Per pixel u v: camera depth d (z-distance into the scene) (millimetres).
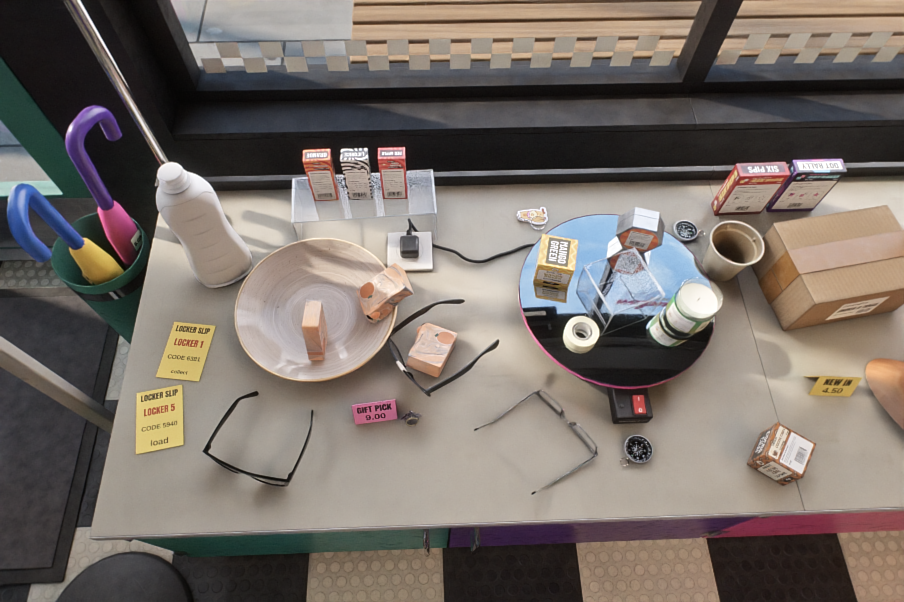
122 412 1047
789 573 1404
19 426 1534
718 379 1086
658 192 1273
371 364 1092
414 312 1140
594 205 1256
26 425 1535
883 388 1056
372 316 1079
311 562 1404
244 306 1101
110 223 1195
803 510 985
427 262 1178
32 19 1055
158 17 1163
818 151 1427
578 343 1032
